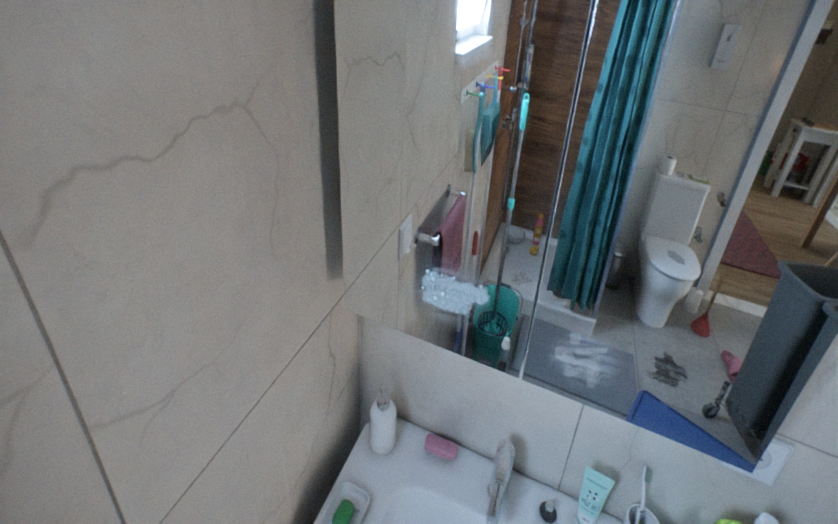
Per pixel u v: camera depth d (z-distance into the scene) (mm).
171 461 564
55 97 365
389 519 989
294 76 654
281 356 769
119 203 431
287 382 805
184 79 473
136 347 481
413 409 1134
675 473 898
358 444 1084
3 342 367
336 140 810
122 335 462
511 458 938
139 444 511
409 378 1094
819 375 718
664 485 920
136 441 506
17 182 353
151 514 551
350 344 1061
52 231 382
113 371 461
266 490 807
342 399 1078
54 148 371
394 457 1066
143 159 446
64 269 396
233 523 725
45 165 368
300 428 890
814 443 764
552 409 957
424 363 1054
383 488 1002
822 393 727
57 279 393
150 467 534
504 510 989
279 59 614
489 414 1036
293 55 642
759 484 834
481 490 1021
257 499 783
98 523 484
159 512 563
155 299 492
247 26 545
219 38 508
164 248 490
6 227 352
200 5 476
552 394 941
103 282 431
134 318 471
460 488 1020
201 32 483
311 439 950
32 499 415
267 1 571
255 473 760
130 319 467
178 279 517
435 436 1083
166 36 445
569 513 998
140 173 446
